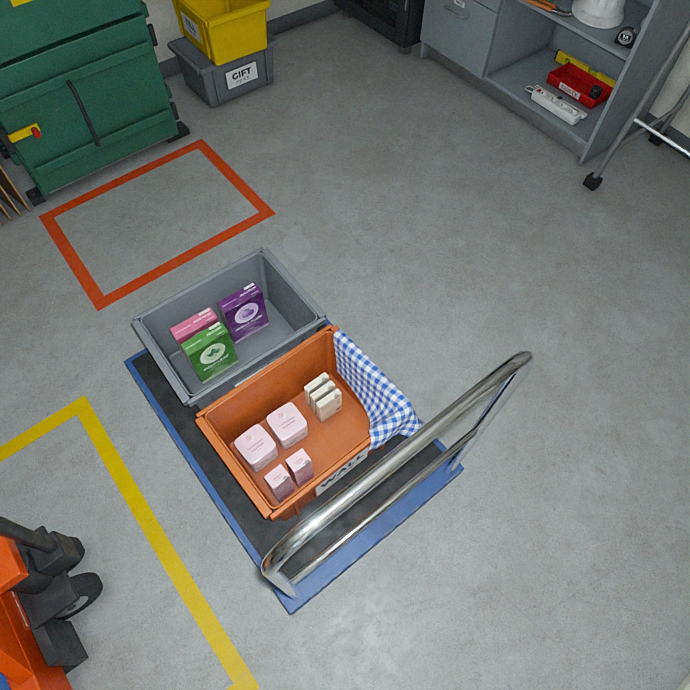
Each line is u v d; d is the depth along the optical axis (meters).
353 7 2.779
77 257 1.988
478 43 2.359
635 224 2.133
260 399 1.381
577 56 2.516
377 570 1.433
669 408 1.701
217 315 1.585
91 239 2.036
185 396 1.271
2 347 1.776
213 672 1.296
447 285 1.947
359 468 1.411
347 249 2.028
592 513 1.521
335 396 1.396
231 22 2.160
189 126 2.404
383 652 1.329
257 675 1.296
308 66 2.672
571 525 1.503
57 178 2.065
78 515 1.491
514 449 1.621
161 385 1.527
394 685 1.290
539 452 1.617
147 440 1.615
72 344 1.788
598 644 1.340
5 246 2.014
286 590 0.915
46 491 1.524
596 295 1.937
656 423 1.673
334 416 1.482
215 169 2.252
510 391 0.931
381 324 1.852
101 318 1.845
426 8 2.483
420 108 2.501
